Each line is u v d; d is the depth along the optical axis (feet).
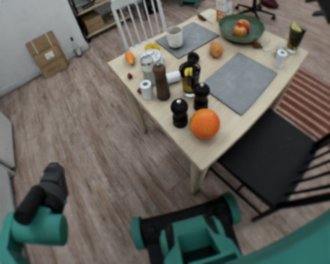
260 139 2.451
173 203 3.207
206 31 3.331
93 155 4.483
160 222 2.486
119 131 4.903
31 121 5.810
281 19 6.932
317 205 2.128
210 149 1.766
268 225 2.283
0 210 2.814
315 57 4.894
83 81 6.828
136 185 3.685
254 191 1.935
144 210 3.215
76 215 3.317
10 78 7.140
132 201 3.415
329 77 4.155
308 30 5.960
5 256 0.586
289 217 2.224
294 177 1.827
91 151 4.584
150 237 2.315
